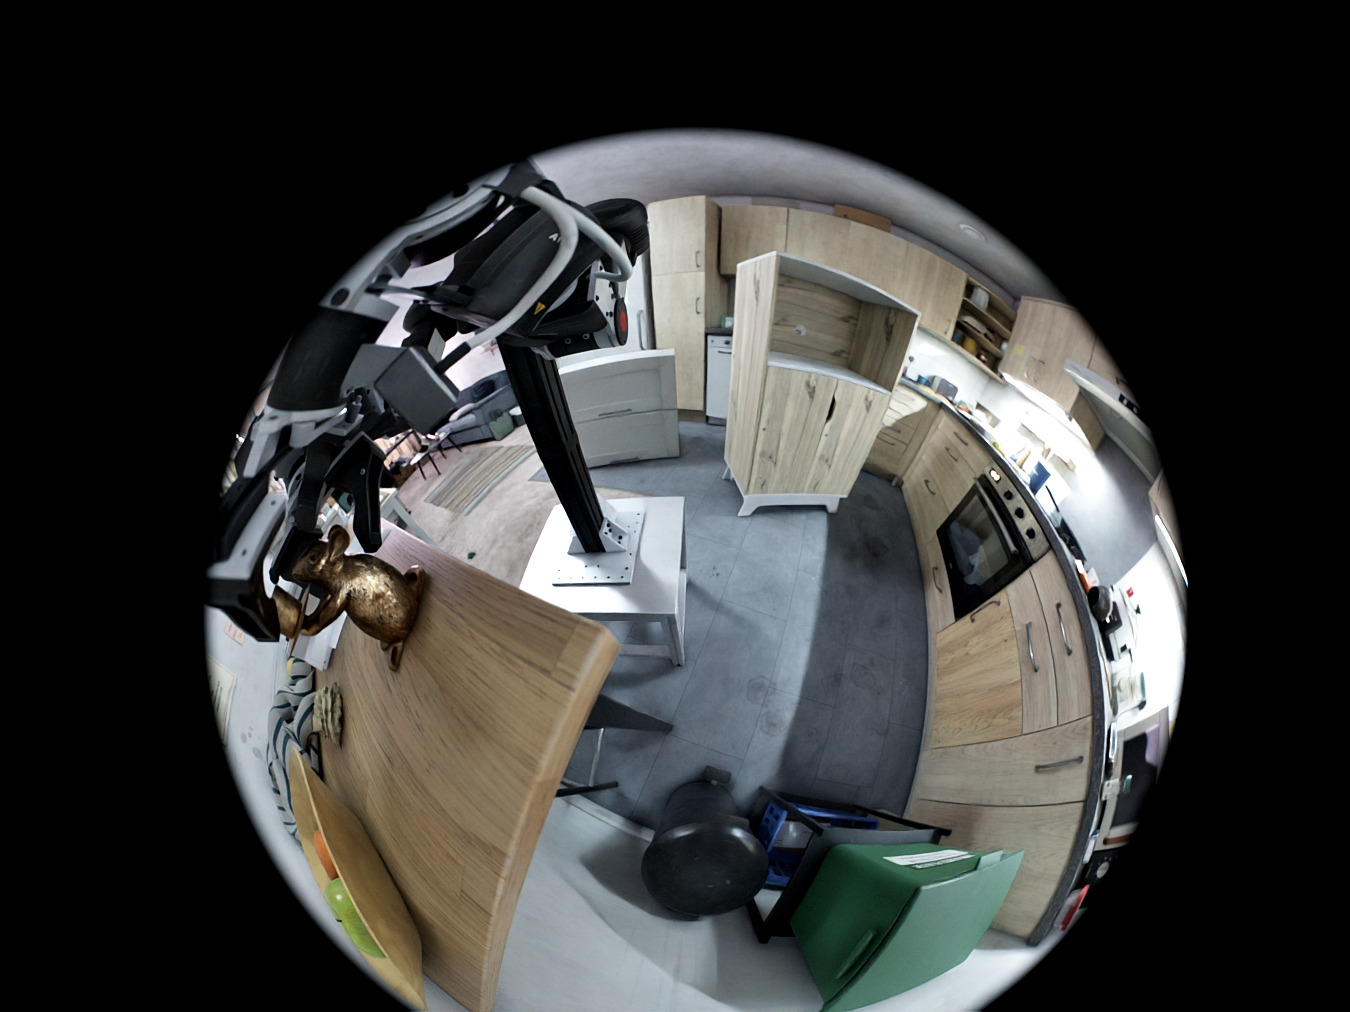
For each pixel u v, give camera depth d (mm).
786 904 278
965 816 351
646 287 806
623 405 1236
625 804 778
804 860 328
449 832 62
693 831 370
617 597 609
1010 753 306
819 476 1129
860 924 125
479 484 1704
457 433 2081
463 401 2053
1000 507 513
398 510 652
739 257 557
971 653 654
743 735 900
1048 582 290
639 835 660
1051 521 254
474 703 97
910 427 1147
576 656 110
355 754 62
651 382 1123
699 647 1052
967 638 699
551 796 97
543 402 288
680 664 985
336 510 209
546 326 85
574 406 1175
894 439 1297
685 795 637
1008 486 443
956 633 779
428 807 66
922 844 278
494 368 1867
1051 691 223
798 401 754
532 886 233
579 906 238
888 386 642
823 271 245
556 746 95
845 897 195
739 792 803
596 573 628
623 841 590
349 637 107
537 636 114
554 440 360
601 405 1212
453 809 70
